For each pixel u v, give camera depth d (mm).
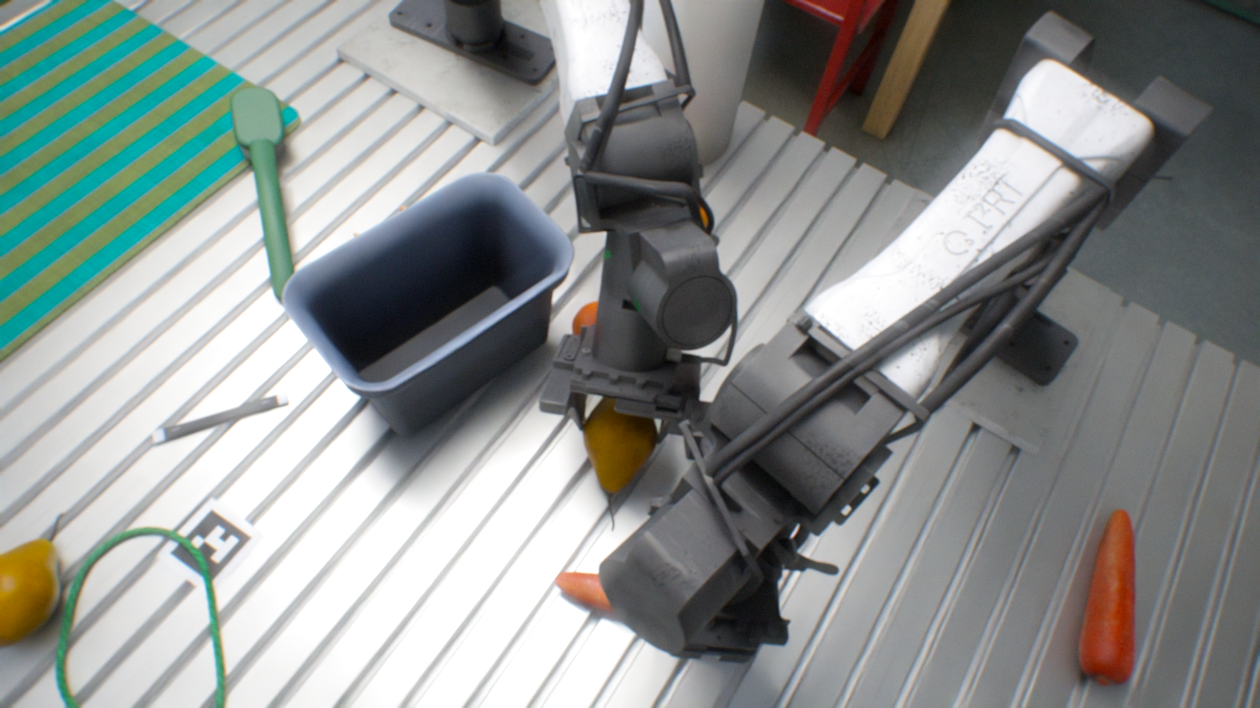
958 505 754
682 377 666
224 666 636
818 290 874
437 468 729
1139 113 397
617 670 670
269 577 671
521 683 648
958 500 756
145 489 698
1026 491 766
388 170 890
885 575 715
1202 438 810
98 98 901
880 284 388
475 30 936
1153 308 1841
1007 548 737
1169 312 1839
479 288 810
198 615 653
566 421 775
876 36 1919
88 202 833
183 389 746
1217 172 2072
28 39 935
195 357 762
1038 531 748
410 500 713
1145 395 829
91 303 781
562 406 607
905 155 2009
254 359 766
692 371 677
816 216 914
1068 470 781
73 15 960
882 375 378
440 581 693
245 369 760
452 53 966
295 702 628
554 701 644
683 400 621
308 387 757
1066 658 693
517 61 955
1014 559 745
